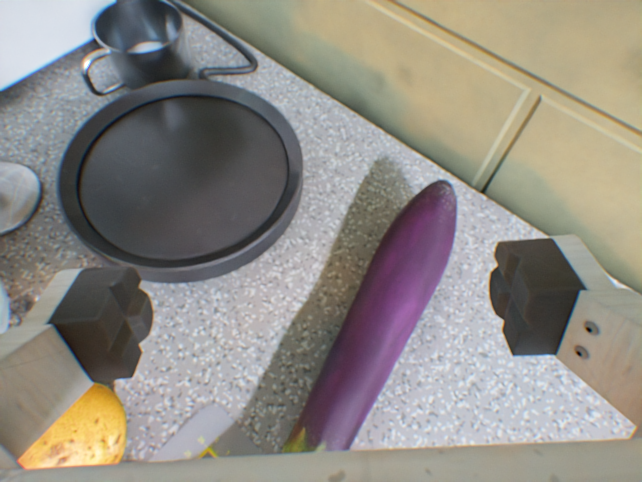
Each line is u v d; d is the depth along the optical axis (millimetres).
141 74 384
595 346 78
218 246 318
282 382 291
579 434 285
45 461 207
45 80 406
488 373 300
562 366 305
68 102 395
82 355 87
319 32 384
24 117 385
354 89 404
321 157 380
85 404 225
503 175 357
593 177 307
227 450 268
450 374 299
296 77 425
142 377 288
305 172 372
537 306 80
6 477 52
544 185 338
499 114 322
